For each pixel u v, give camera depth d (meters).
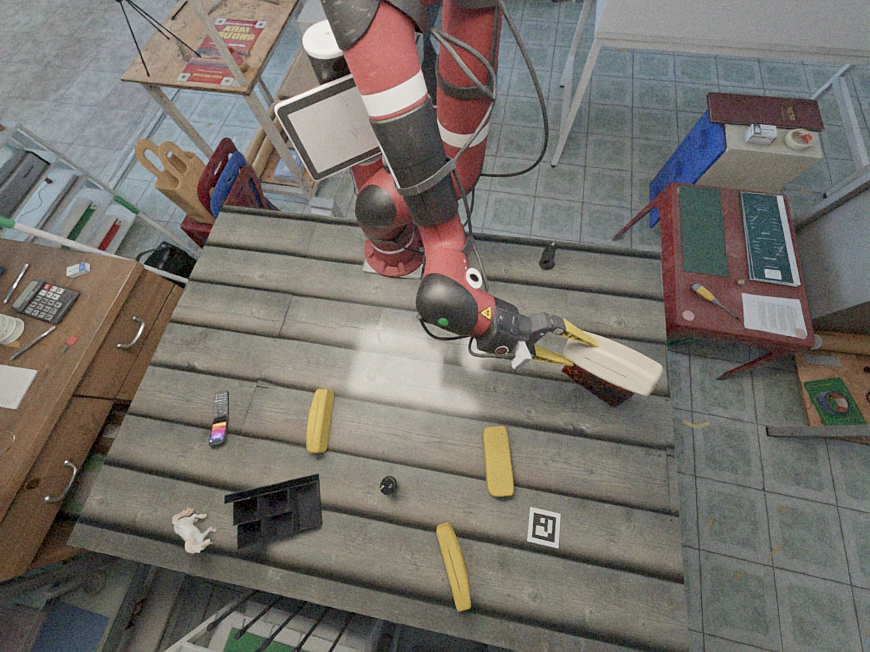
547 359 0.656
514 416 0.886
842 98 1.986
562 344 0.947
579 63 2.510
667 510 0.794
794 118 1.411
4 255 1.049
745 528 1.448
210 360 0.985
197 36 1.473
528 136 2.286
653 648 0.709
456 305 0.522
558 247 1.056
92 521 0.851
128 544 0.829
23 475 0.834
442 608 0.751
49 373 0.904
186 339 1.012
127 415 0.941
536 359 0.657
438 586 0.766
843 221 1.385
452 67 0.514
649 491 0.810
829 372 1.491
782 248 1.345
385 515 0.821
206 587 1.476
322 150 0.620
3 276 1.022
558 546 0.781
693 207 1.442
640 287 0.994
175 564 0.808
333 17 0.360
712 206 1.439
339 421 0.905
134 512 0.853
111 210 2.185
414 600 0.759
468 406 0.901
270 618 1.088
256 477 0.867
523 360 0.544
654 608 0.732
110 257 1.026
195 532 0.776
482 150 0.679
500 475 0.803
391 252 0.962
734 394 1.640
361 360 0.961
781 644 1.310
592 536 0.784
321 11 1.290
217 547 0.816
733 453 1.551
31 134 1.626
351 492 0.843
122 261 1.018
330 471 0.863
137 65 1.425
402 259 1.006
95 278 1.002
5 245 1.063
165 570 1.464
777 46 1.367
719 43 1.396
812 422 1.424
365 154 0.674
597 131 2.270
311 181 1.990
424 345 0.967
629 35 1.432
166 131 2.487
